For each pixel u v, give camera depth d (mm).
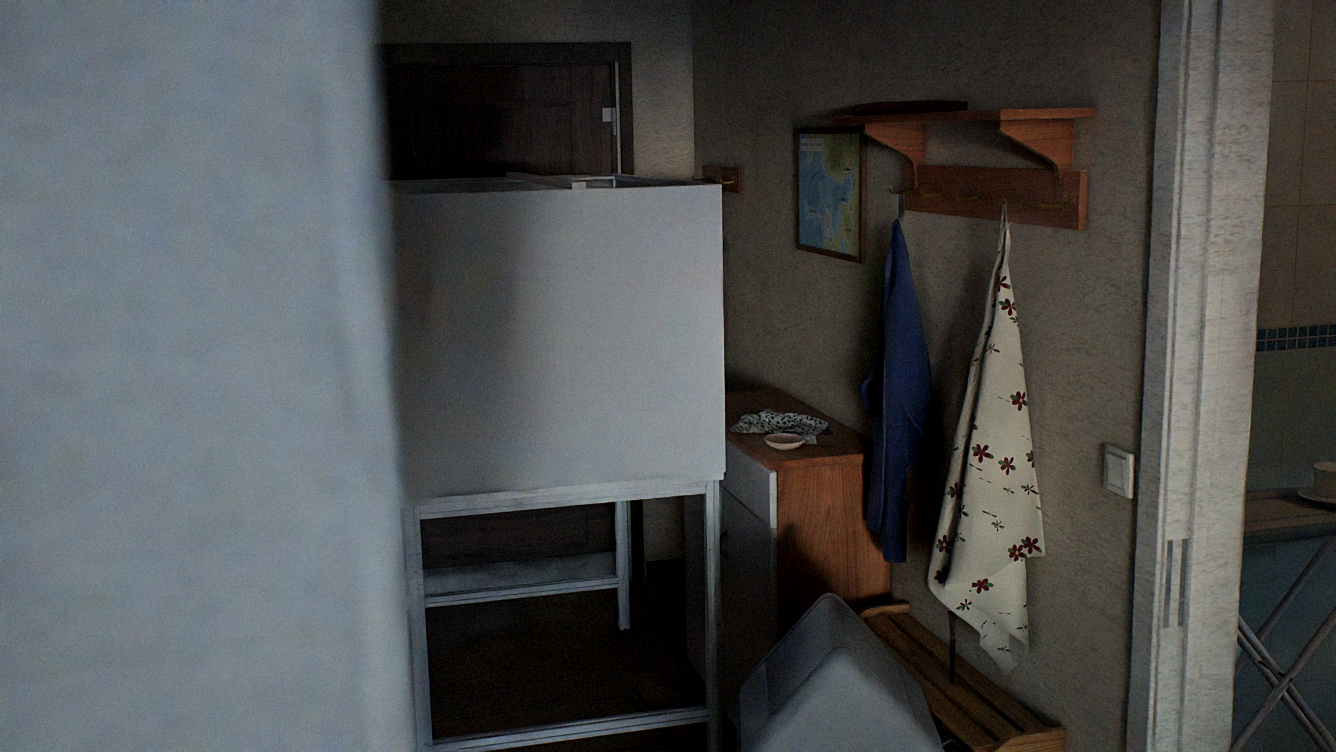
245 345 251
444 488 3285
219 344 250
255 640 262
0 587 248
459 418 3263
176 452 252
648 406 3379
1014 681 2824
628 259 3299
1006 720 2871
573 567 5217
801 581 3380
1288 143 3186
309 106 247
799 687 2381
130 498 251
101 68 237
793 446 3371
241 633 261
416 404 3231
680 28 4942
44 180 238
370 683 268
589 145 4941
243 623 261
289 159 247
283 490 258
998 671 2893
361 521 261
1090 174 2414
